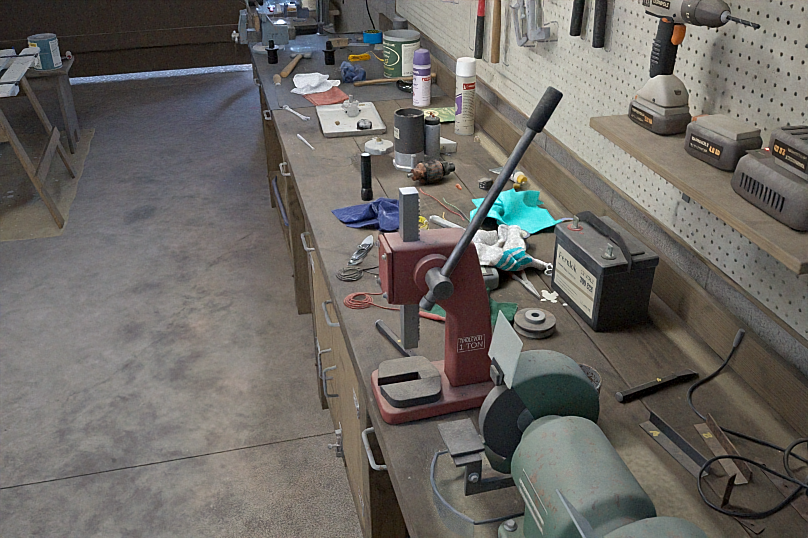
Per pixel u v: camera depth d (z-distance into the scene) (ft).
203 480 7.897
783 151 3.442
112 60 21.199
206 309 10.788
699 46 4.663
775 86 4.078
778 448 4.025
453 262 3.781
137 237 12.757
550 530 2.853
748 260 4.479
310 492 7.752
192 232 12.907
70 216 13.494
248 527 7.351
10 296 11.114
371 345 4.914
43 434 8.504
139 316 10.635
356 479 6.518
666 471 3.912
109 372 9.511
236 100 19.440
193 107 18.966
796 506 3.679
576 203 6.492
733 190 3.796
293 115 9.004
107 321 10.526
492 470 3.934
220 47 21.789
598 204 6.105
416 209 3.823
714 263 4.809
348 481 7.382
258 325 10.429
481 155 7.834
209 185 14.658
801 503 3.695
